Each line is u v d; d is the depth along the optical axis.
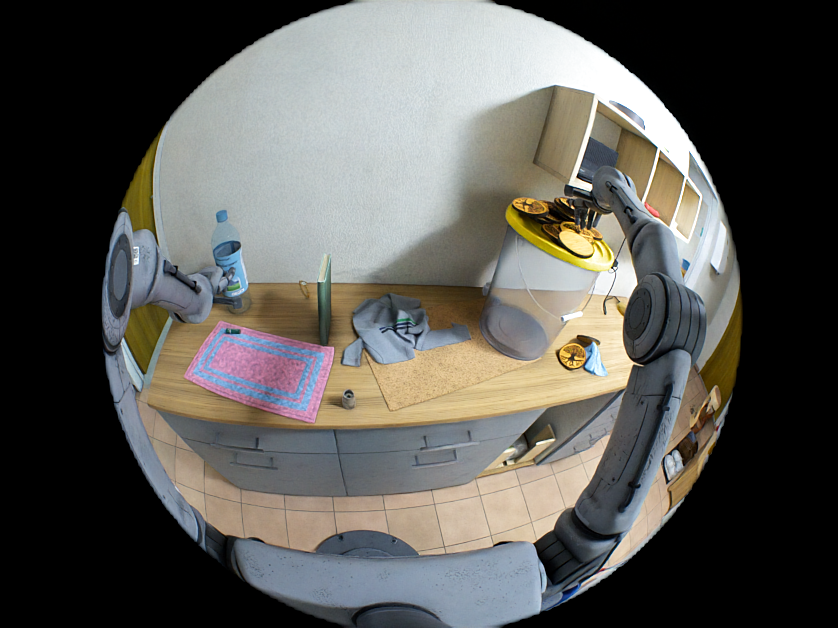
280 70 0.462
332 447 0.730
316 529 1.051
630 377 0.236
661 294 0.195
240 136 0.568
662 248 0.233
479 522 1.217
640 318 0.221
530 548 0.173
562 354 0.894
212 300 0.404
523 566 0.157
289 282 0.941
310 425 0.602
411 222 0.882
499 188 0.844
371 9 0.355
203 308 0.376
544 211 0.678
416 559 0.168
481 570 0.156
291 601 0.093
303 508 1.118
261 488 1.019
